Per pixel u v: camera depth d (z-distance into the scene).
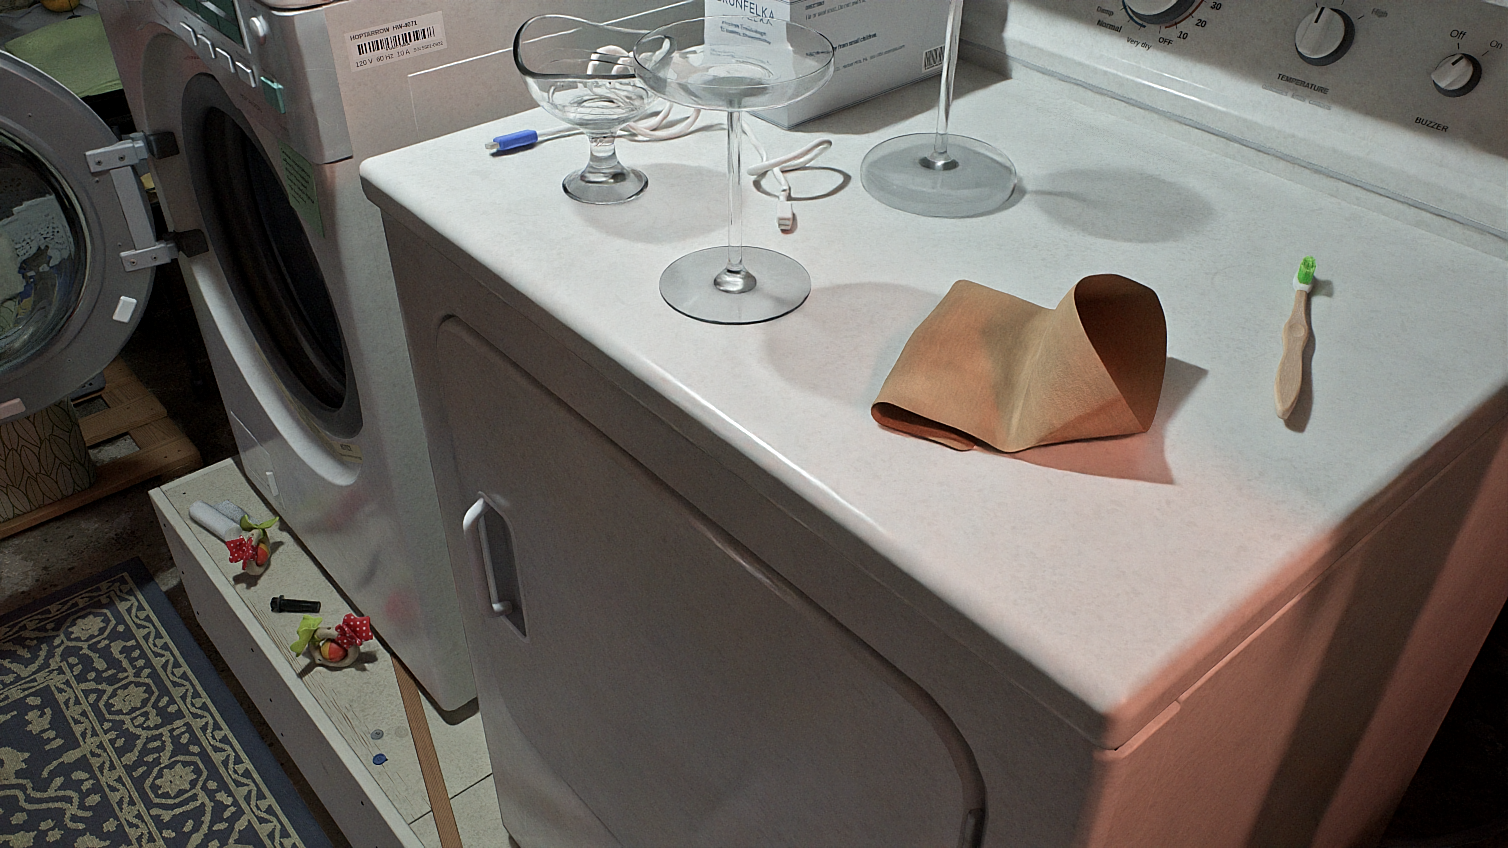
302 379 1.716
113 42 1.598
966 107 1.067
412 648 1.658
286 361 1.719
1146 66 1.022
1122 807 0.611
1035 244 0.872
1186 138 1.008
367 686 1.735
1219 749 0.692
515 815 1.450
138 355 3.023
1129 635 0.572
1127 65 1.032
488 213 0.907
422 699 1.717
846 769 0.767
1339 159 0.917
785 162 0.912
